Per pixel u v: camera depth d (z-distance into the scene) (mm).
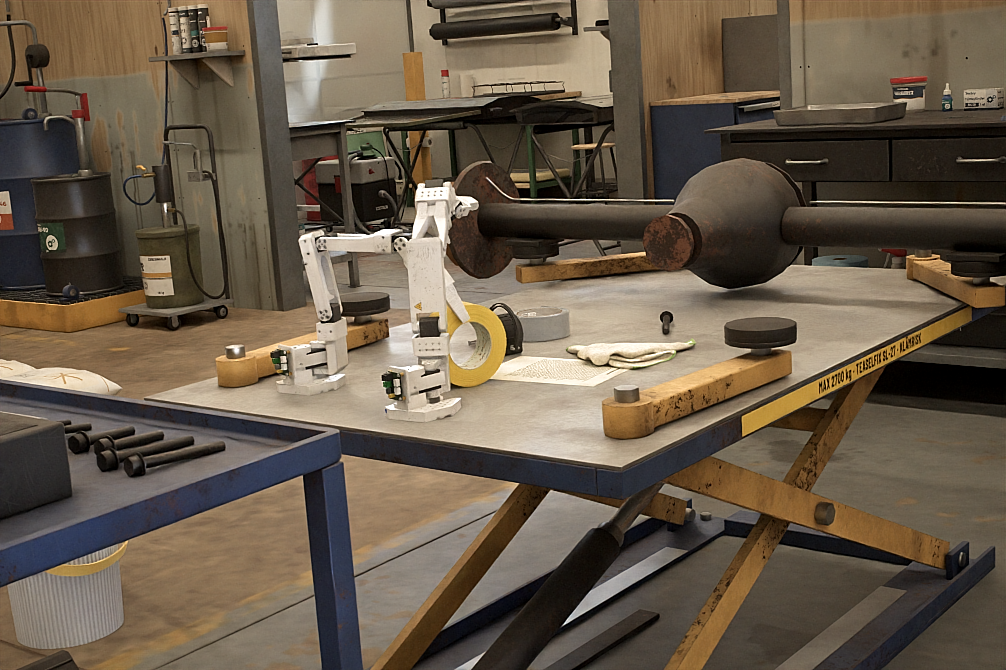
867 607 2978
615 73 7320
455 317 2282
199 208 7467
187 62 7213
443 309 2157
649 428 1946
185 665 2964
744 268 2876
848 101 5145
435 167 12552
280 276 7179
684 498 3656
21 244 7504
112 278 7279
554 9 11457
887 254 4979
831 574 3209
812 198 5231
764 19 7702
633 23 7197
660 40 7397
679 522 3499
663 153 7356
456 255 3296
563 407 2137
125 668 2970
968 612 2950
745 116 7129
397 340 2741
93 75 7798
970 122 4212
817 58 5187
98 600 3123
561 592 2526
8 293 7475
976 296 2627
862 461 4031
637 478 1846
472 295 7298
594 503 3828
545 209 3231
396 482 4147
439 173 12537
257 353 2493
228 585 3409
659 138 7354
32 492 1355
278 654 2986
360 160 10237
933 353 4446
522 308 2988
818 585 3151
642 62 7279
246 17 6974
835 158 4503
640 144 7310
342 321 2365
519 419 2085
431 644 2899
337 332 2346
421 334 2164
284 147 7142
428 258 2151
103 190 7206
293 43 10584
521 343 2539
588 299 3040
